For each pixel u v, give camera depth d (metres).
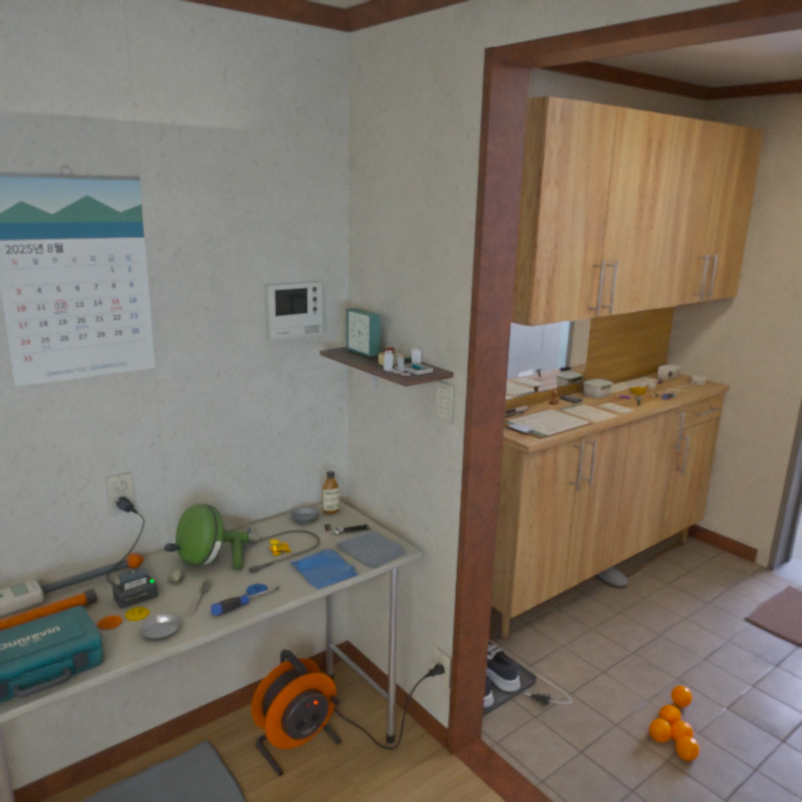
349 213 2.261
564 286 2.519
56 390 1.833
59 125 1.688
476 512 2.066
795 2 1.156
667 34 1.344
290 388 2.290
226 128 1.946
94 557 2.011
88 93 1.710
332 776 2.206
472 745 2.345
